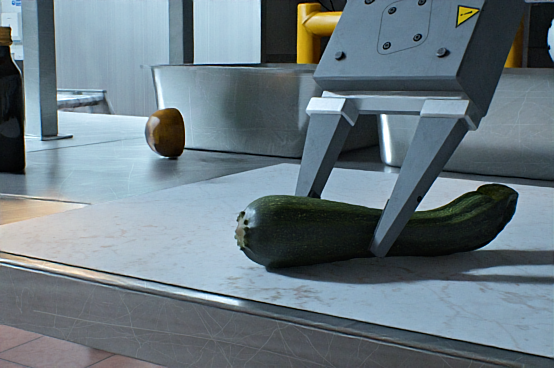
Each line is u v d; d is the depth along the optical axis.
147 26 3.150
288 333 0.370
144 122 1.327
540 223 0.570
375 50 0.490
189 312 0.398
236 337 0.386
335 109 0.502
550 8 5.023
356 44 0.503
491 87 0.471
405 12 0.493
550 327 0.355
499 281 0.425
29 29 1.049
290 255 0.434
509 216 0.482
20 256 0.470
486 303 0.387
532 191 0.701
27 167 0.817
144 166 0.833
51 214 0.583
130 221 0.562
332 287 0.411
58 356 2.440
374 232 0.440
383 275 0.434
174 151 0.884
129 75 3.229
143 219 0.569
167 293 0.404
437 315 0.369
